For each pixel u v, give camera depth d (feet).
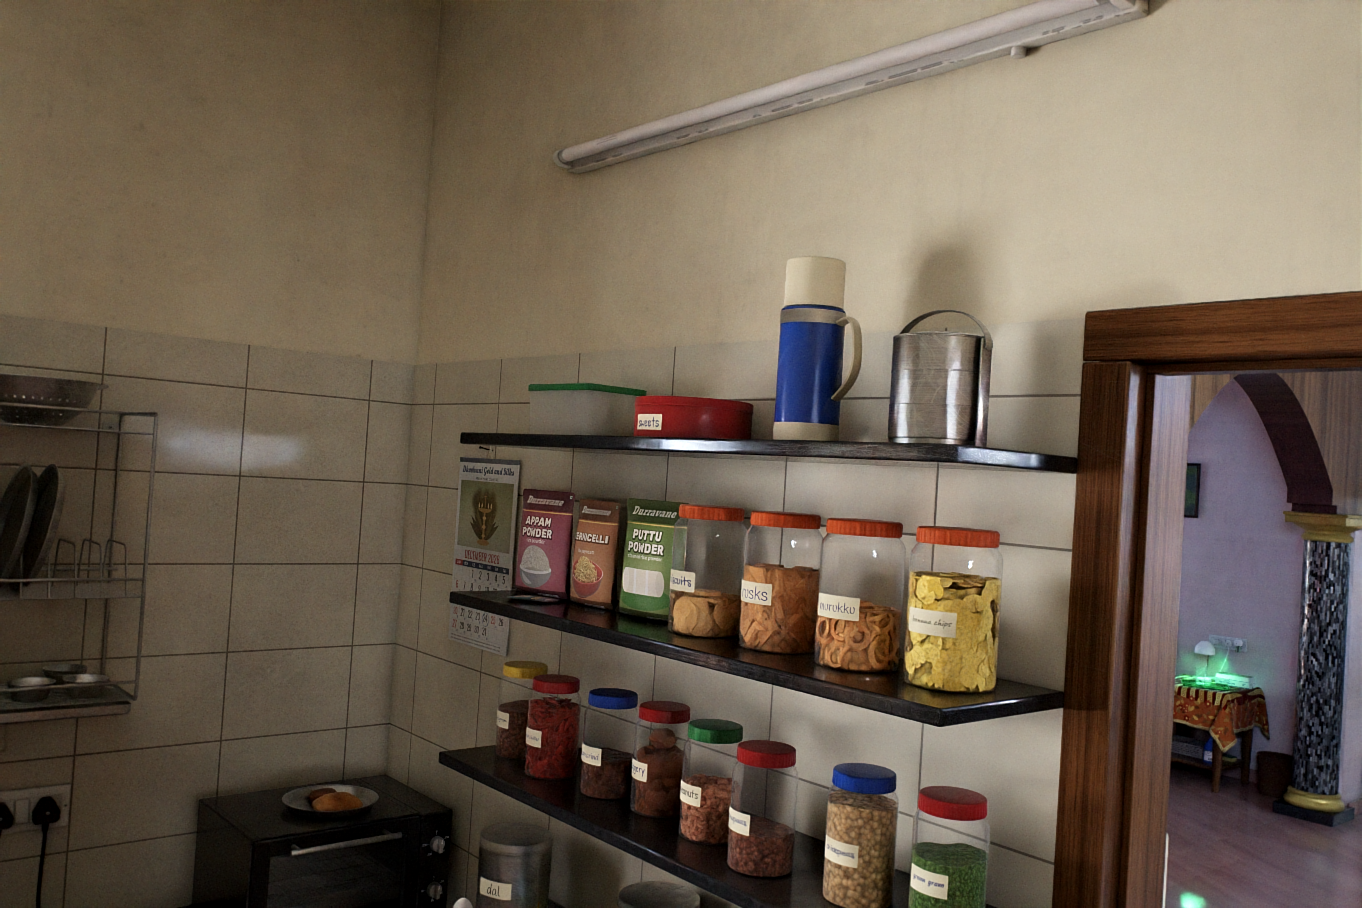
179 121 8.124
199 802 8.028
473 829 8.209
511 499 8.038
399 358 9.284
